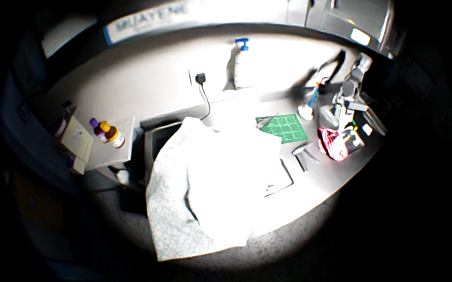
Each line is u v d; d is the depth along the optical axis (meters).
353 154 0.569
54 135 0.257
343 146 0.529
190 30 0.405
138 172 0.779
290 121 0.707
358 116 0.752
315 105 0.799
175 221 0.408
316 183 0.497
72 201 0.976
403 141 1.450
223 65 0.561
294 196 0.473
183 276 0.752
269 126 0.686
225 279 0.759
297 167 0.549
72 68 0.110
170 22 0.138
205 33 0.431
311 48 0.599
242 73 0.527
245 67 0.505
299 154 0.571
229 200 0.471
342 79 0.897
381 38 0.227
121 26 0.113
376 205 0.989
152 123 0.643
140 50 0.390
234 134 0.633
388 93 1.078
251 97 0.732
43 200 0.423
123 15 0.103
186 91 0.603
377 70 0.979
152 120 0.629
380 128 0.679
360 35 0.215
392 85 1.698
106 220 0.983
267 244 0.980
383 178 1.201
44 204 0.413
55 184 0.691
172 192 0.430
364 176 1.292
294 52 0.599
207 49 0.484
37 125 0.608
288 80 0.743
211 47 0.482
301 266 0.777
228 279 0.759
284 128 0.678
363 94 0.926
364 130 0.671
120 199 1.180
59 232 0.435
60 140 0.271
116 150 0.464
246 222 0.419
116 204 1.134
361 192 1.164
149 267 0.756
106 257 0.678
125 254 0.786
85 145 0.418
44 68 0.069
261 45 0.532
